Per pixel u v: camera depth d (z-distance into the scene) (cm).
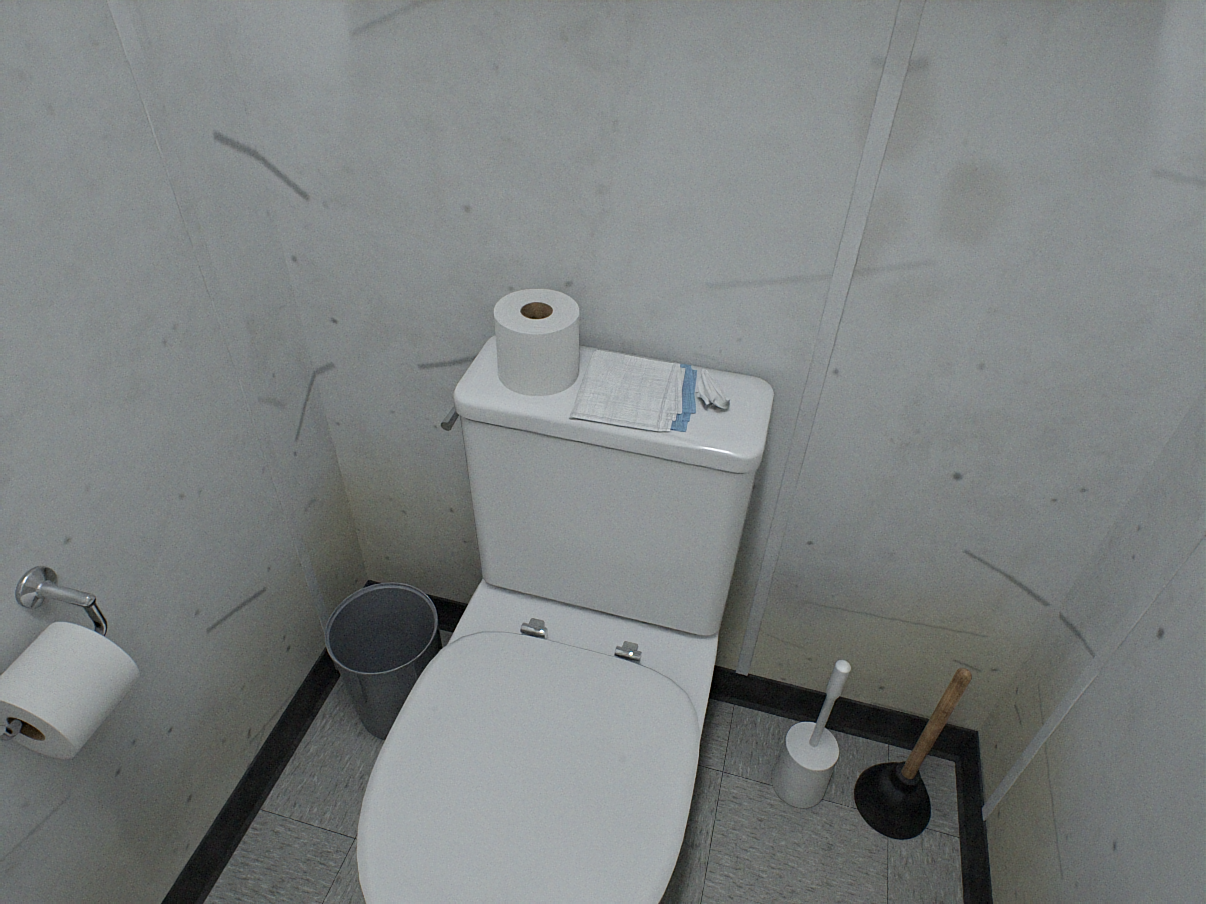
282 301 125.1
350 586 166.8
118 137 90.3
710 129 94.0
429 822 100.6
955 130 87.2
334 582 159.7
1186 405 100.0
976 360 103.5
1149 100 80.9
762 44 86.9
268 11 99.4
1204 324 93.3
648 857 98.4
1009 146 86.8
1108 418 103.8
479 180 106.2
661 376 109.7
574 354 106.4
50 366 87.6
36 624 92.6
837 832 146.8
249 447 124.3
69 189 85.7
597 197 103.2
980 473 114.4
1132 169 85.2
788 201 96.9
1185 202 85.8
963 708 148.2
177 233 101.4
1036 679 129.3
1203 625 88.2
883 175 92.1
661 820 101.7
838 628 143.5
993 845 133.4
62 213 85.4
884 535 126.6
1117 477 109.0
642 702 113.7
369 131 106.0
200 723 126.5
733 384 110.2
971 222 92.8
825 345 107.6
